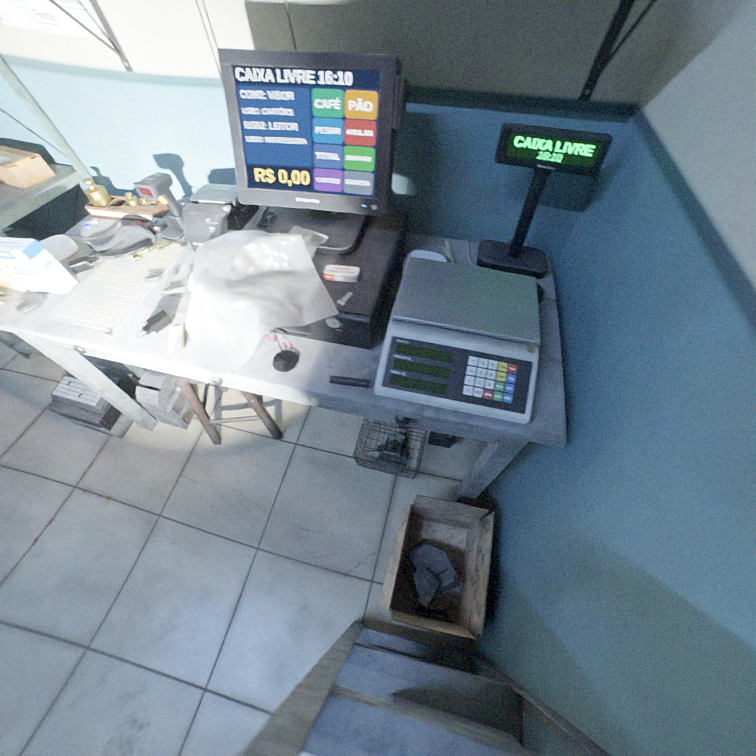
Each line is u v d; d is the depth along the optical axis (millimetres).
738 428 334
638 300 553
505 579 923
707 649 326
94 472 1409
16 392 1647
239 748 940
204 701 995
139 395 1342
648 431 469
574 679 513
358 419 1553
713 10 520
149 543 1251
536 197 743
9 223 957
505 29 631
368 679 658
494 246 917
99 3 755
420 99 758
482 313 674
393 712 349
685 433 399
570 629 552
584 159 649
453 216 992
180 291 867
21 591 1164
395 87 587
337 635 1092
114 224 1079
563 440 633
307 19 684
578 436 690
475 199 932
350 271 723
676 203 494
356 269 727
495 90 710
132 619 1112
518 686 649
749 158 389
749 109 407
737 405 340
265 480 1399
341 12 664
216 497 1356
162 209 1081
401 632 1096
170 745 947
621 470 515
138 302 854
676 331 448
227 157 984
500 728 615
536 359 642
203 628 1099
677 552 376
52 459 1442
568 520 651
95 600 1144
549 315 813
